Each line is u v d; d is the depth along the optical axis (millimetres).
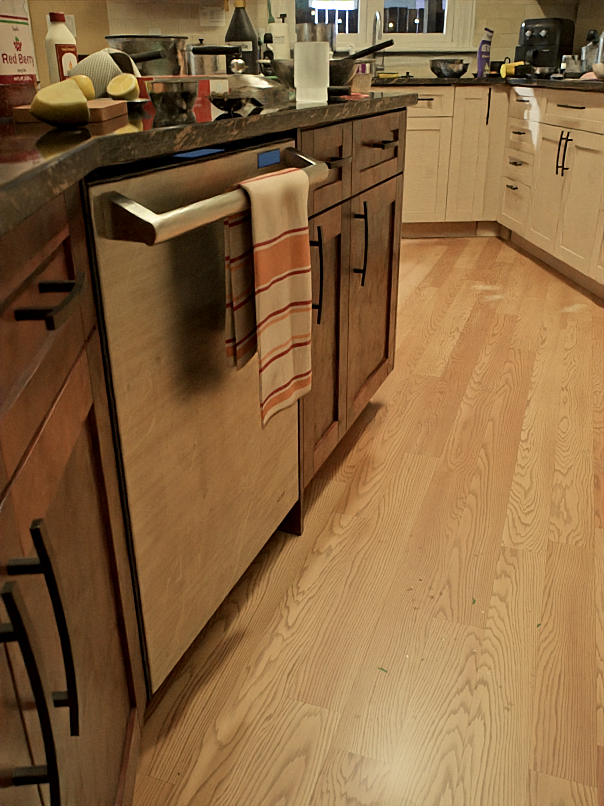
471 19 4500
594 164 3180
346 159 1465
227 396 1195
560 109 3492
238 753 1142
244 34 1988
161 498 1043
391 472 1928
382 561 1582
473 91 4121
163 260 953
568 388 2423
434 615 1426
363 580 1524
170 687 1264
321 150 1422
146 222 804
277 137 1283
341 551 1615
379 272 1984
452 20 4551
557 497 1813
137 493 980
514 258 4050
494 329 2965
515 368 2584
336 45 4531
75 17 4319
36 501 579
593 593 1484
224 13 4374
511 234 4431
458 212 4405
